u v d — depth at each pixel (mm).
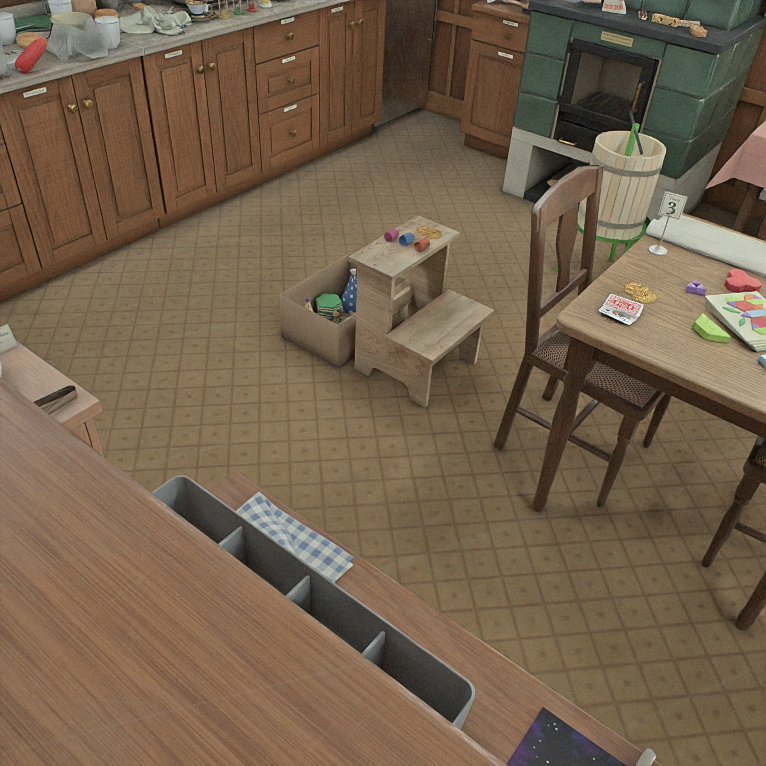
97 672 185
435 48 4651
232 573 209
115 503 226
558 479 2457
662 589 2150
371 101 4314
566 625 2045
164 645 192
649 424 2530
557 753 914
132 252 3389
